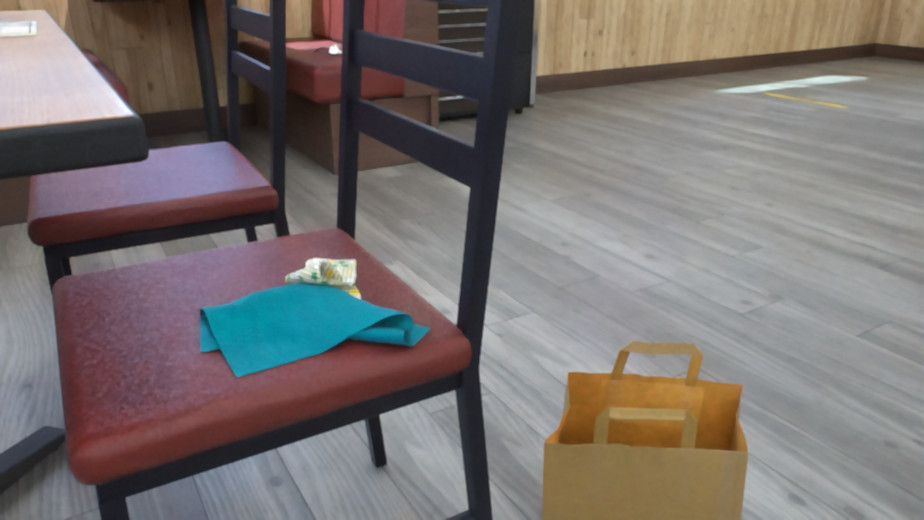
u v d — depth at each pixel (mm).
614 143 3495
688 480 912
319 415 696
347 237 1022
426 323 778
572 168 3073
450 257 2150
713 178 2936
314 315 764
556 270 2062
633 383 1067
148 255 2160
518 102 4072
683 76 5466
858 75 5588
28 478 1231
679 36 5319
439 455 1290
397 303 823
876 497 1192
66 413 637
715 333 1715
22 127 424
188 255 955
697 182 2883
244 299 783
